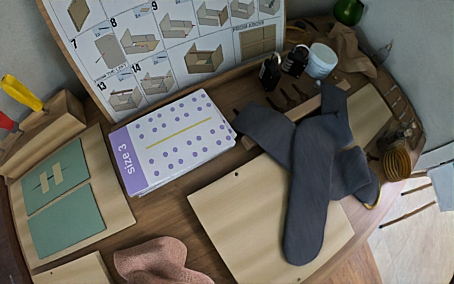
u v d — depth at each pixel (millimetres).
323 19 490
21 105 257
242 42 336
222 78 352
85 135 327
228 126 306
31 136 254
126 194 299
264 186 295
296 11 462
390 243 891
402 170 311
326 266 261
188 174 313
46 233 254
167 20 244
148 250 237
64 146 318
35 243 243
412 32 271
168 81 324
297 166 290
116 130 281
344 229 270
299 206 277
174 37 270
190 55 308
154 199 298
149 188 263
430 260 767
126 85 287
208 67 344
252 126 312
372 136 331
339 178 294
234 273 249
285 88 376
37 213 268
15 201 270
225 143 279
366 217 289
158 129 283
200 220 276
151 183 257
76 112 309
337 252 269
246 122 322
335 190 285
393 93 396
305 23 468
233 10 277
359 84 397
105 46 224
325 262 251
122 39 231
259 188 294
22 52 181
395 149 301
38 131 258
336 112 297
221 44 320
